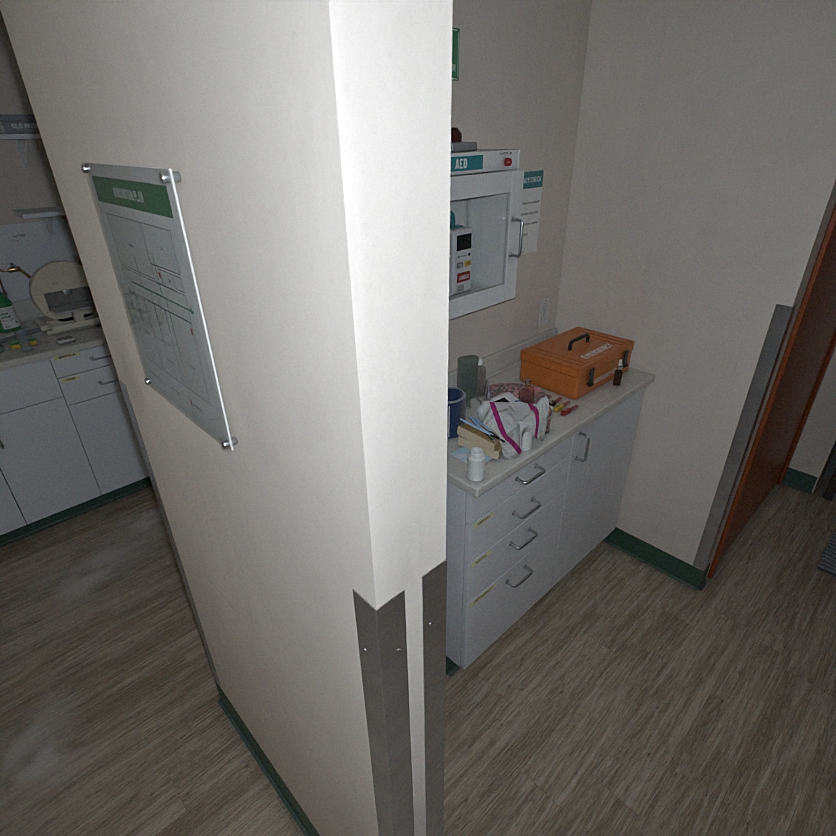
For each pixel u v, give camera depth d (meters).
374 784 0.870
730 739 1.673
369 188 0.420
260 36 0.412
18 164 2.491
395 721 0.754
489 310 1.926
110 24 0.603
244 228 0.539
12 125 2.292
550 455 1.686
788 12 1.406
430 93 0.429
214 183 0.553
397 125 0.418
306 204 0.446
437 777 0.936
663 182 1.772
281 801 1.542
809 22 1.384
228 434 0.761
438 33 0.415
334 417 0.539
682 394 1.977
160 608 2.180
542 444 1.590
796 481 2.806
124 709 1.798
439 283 0.512
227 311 0.643
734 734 1.687
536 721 1.736
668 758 1.627
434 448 0.598
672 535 2.218
